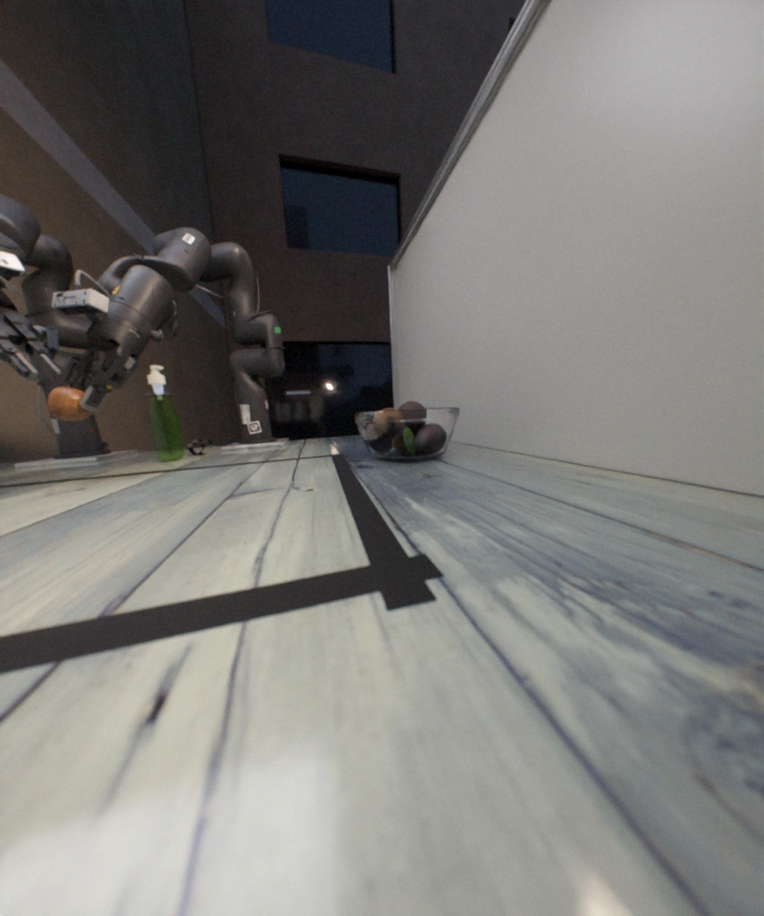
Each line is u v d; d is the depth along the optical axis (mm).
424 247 758
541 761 62
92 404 407
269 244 4174
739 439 226
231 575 147
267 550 175
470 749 65
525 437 469
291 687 83
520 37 377
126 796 59
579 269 345
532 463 398
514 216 437
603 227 311
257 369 830
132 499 313
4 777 62
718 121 216
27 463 678
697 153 230
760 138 197
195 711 77
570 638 96
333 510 244
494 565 145
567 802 55
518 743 66
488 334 535
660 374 275
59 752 67
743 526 169
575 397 371
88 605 126
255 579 143
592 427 352
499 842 50
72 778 62
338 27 3980
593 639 94
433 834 52
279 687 84
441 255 674
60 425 722
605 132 296
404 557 158
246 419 853
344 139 4170
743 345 218
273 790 59
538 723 70
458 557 155
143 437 1967
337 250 4552
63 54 1471
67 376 428
